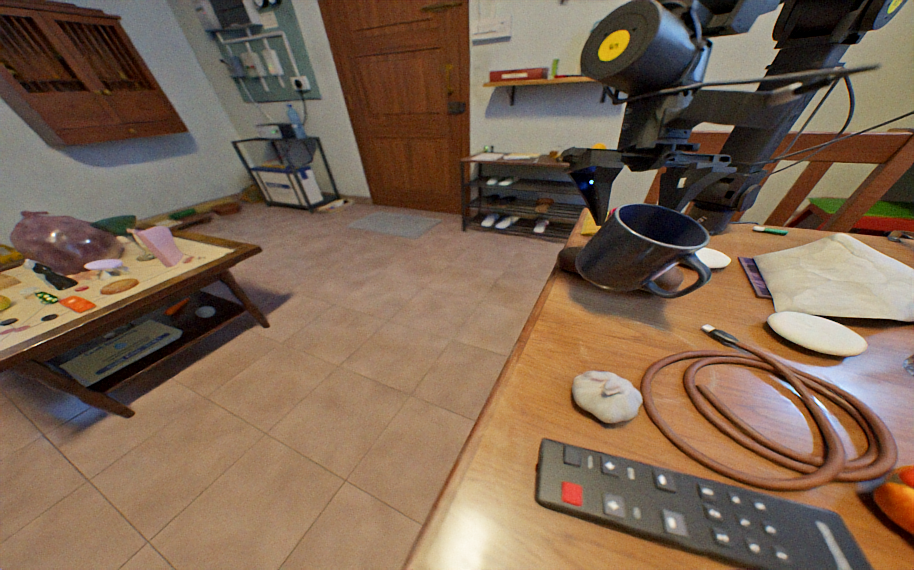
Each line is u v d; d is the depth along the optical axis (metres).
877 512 0.194
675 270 0.394
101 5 1.974
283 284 1.646
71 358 1.045
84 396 0.864
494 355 1.141
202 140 2.665
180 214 2.460
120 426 0.955
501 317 1.328
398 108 2.035
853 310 0.329
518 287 1.522
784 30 0.362
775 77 0.189
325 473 0.809
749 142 0.431
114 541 0.703
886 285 0.331
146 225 1.331
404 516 0.719
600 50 0.245
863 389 0.270
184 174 2.628
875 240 0.503
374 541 0.682
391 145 2.257
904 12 1.031
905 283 0.328
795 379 0.270
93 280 0.952
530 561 0.182
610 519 0.185
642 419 0.255
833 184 1.395
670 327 0.348
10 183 1.881
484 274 1.643
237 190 3.042
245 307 1.222
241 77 2.380
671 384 0.283
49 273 0.877
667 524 0.179
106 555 0.681
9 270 1.039
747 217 1.622
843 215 0.686
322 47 1.962
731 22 0.231
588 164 0.278
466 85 1.758
